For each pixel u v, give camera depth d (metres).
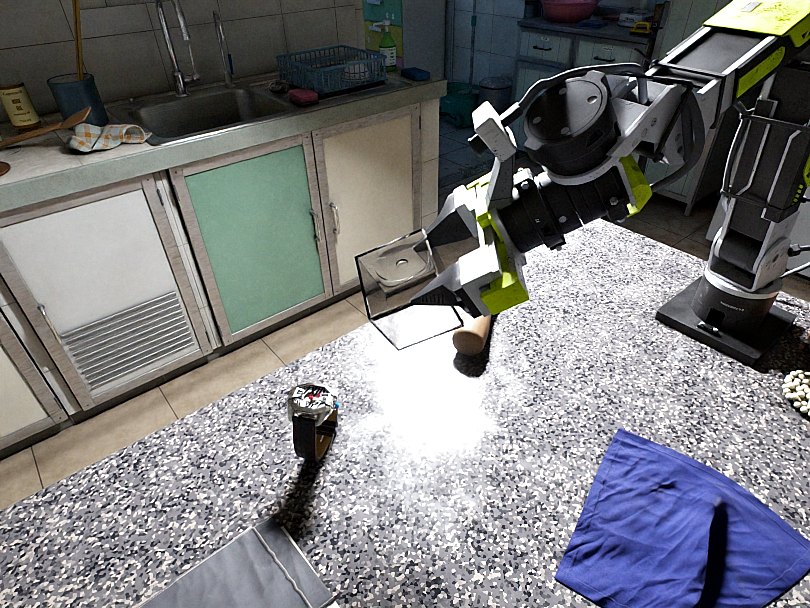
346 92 1.837
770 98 0.550
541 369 0.690
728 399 0.641
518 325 0.765
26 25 1.556
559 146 0.358
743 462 0.567
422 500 0.538
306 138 1.705
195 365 1.885
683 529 0.497
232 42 1.951
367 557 0.491
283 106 1.721
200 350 1.823
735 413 0.623
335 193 1.893
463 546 0.498
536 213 0.419
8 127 1.581
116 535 0.514
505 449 0.587
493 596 0.461
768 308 0.698
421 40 3.939
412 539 0.505
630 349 0.718
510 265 0.405
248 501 0.541
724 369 0.683
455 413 0.631
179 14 1.530
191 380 1.840
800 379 0.645
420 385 0.671
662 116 0.375
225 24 1.907
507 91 3.673
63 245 1.390
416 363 0.704
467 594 0.462
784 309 0.783
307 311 2.118
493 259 0.407
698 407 0.631
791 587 0.462
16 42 1.559
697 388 0.657
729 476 0.553
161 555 0.497
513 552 0.492
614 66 0.386
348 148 1.838
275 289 1.919
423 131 2.046
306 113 1.640
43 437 1.638
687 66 0.426
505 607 0.453
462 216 0.503
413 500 0.538
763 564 0.477
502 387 0.665
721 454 0.576
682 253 0.917
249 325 1.918
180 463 0.581
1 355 1.417
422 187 2.187
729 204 0.643
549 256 0.918
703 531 0.481
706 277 0.722
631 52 2.586
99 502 0.544
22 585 0.477
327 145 1.777
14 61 1.576
